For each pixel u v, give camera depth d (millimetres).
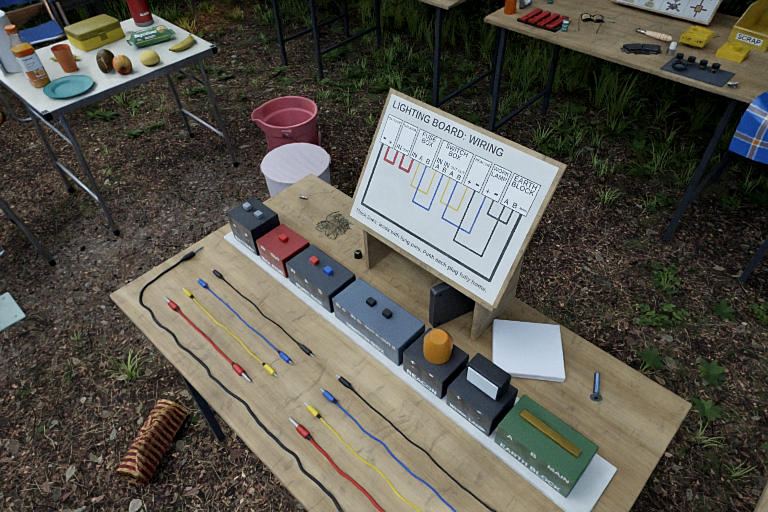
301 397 1139
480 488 997
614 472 1001
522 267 2410
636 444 1049
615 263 2411
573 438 975
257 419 1101
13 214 2265
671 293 2231
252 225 1367
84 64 2389
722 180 2799
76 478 1803
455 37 3923
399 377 1159
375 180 1233
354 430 1084
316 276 1271
